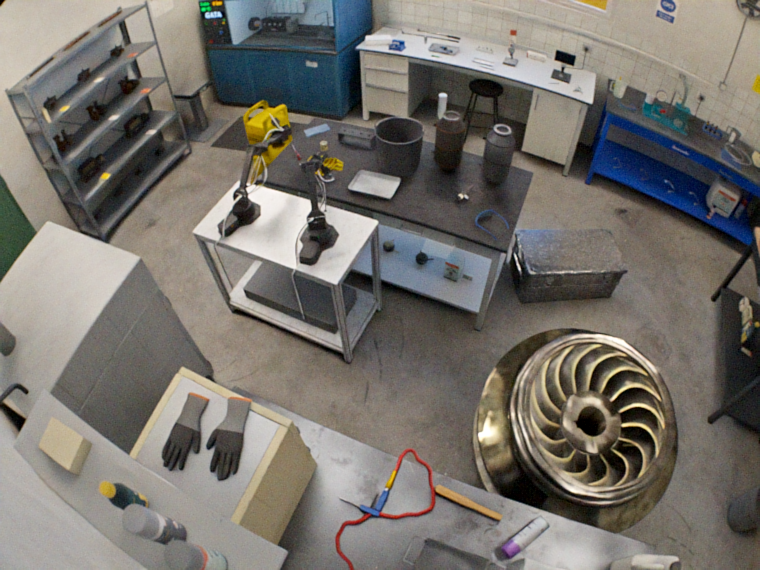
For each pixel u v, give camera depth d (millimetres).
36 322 1419
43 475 961
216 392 1451
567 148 3783
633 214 3831
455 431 2839
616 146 4070
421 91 4337
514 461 2147
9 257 2035
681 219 3840
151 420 1393
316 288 3074
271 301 3040
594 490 1918
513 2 3343
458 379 3016
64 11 2274
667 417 2081
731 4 2192
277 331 3206
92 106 3076
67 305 1454
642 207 3890
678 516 2477
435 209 2566
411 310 3283
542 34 3519
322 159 2595
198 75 4374
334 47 3804
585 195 3930
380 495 1771
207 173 4128
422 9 3773
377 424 2867
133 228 3792
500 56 3640
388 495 1771
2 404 1564
